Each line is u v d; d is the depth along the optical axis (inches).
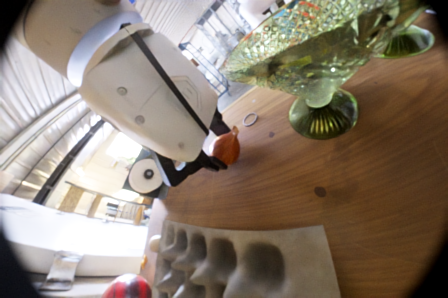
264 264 2.87
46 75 18.82
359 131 2.92
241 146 7.22
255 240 3.10
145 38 2.22
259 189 4.89
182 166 4.22
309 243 2.07
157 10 54.25
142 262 8.04
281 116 6.05
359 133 2.90
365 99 3.05
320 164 3.56
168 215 9.44
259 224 4.01
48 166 34.04
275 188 4.39
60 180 36.84
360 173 2.46
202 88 4.25
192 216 7.04
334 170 3.11
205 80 4.54
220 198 6.22
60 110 31.52
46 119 25.12
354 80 3.61
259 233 3.08
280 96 6.85
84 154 57.78
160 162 3.28
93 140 64.43
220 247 4.07
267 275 2.47
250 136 7.08
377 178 2.04
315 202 3.09
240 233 3.49
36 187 26.30
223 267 3.35
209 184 7.55
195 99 3.88
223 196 6.15
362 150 2.65
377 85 2.77
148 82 2.35
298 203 3.47
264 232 3.00
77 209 62.72
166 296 3.92
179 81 3.27
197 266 3.74
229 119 10.06
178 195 9.90
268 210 4.09
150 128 2.45
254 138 6.75
